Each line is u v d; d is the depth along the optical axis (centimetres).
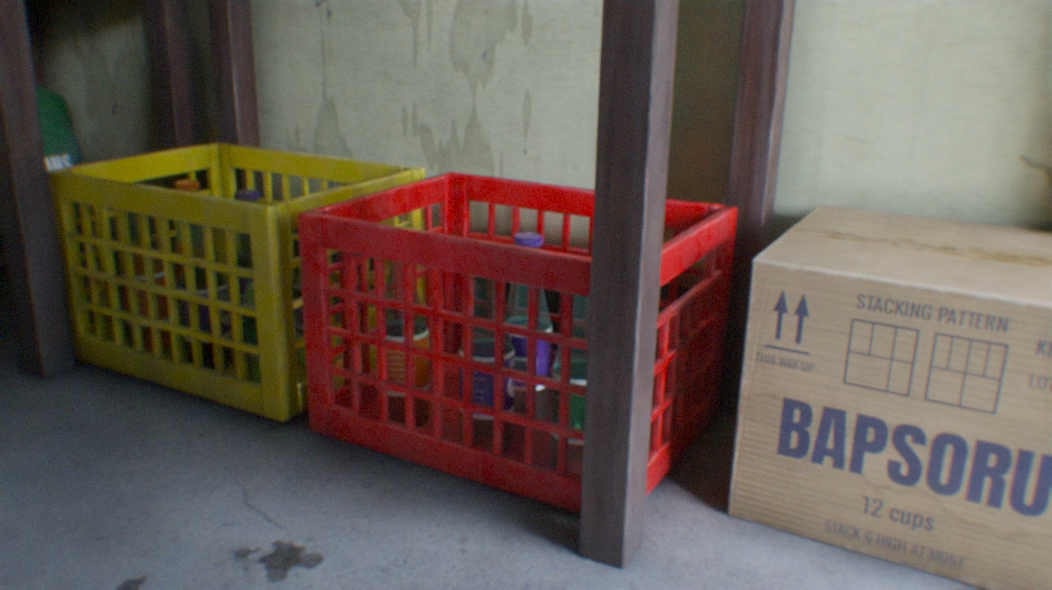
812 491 84.6
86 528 85.8
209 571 79.8
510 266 84.4
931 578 80.6
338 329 97.7
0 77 106.8
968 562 79.2
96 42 159.7
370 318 132.0
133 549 82.7
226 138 141.4
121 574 79.2
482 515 89.1
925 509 79.9
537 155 122.6
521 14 118.4
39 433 103.9
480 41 122.4
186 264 106.8
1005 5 91.9
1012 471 75.5
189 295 107.9
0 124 108.8
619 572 80.6
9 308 144.0
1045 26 90.7
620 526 79.8
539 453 98.4
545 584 78.8
